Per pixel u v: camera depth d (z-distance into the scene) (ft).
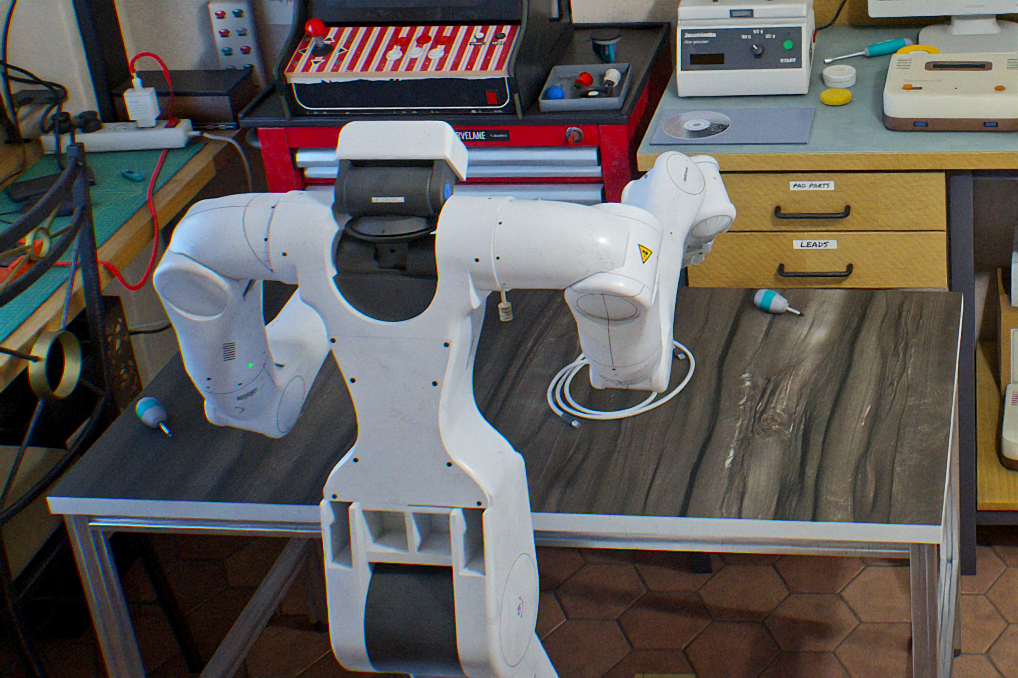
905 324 8.344
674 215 7.054
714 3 9.666
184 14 11.031
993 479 10.088
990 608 9.831
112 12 10.678
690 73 9.551
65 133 10.344
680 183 7.166
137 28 11.089
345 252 5.732
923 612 7.096
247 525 7.246
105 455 7.491
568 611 9.924
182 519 7.237
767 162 8.931
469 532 5.960
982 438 10.493
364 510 5.946
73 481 7.312
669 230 6.986
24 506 7.949
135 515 7.210
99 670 9.588
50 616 9.278
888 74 9.318
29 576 8.189
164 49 11.142
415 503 5.888
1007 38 10.251
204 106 10.612
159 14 11.039
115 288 11.082
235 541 10.649
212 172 10.281
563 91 9.615
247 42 10.915
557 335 8.351
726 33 9.592
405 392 5.765
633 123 9.696
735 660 9.488
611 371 6.059
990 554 10.292
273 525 7.234
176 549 10.607
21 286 7.666
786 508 6.972
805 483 7.130
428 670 6.024
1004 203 11.286
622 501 7.052
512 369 8.064
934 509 6.934
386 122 5.756
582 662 9.511
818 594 9.995
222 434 7.619
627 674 9.409
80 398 9.829
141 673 7.744
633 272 5.655
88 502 7.205
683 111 9.434
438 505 5.878
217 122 10.656
